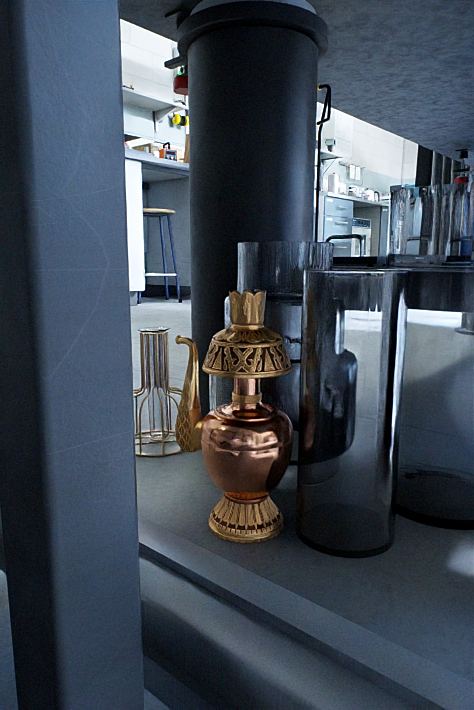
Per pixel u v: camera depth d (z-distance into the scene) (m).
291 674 0.173
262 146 0.750
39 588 0.143
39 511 0.137
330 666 0.177
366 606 0.428
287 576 0.468
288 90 0.747
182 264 3.875
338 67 1.129
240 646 0.186
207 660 0.191
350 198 5.041
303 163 0.785
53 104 0.122
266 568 0.480
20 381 0.134
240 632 0.193
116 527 0.151
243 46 0.726
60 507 0.136
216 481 0.525
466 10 0.873
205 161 0.781
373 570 0.478
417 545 0.520
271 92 0.739
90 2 0.125
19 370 0.133
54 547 0.137
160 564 0.245
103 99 0.131
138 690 0.166
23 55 0.115
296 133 0.766
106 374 0.142
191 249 0.849
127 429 0.150
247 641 0.188
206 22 0.724
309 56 0.764
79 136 0.127
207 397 0.848
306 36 0.753
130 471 0.153
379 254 5.687
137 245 3.183
